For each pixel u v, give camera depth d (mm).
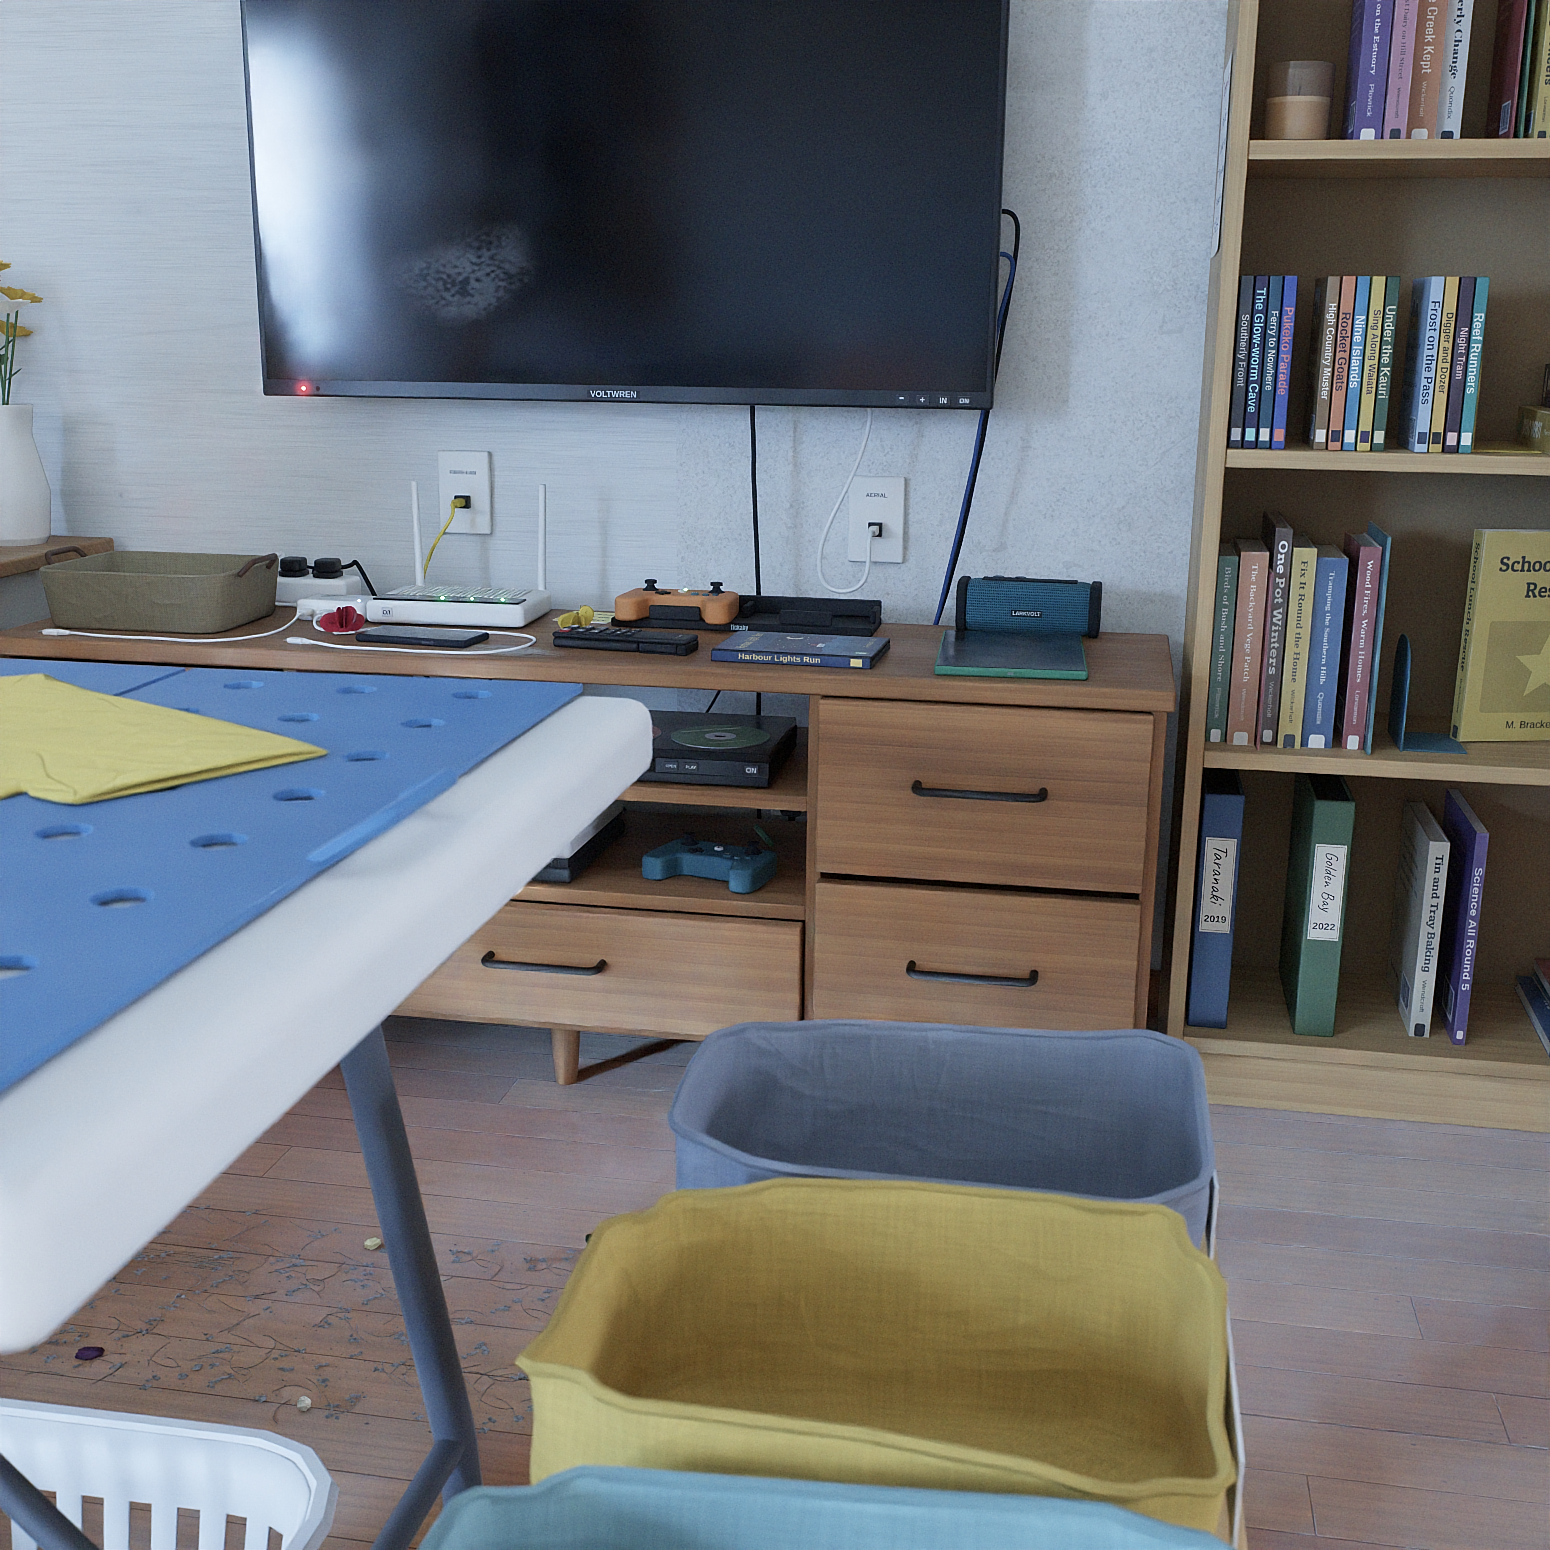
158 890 627
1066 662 2054
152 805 736
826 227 2209
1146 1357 793
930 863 2046
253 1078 530
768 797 2089
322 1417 1582
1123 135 2246
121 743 823
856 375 2247
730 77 2187
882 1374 829
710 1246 825
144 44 2451
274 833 697
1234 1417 671
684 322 2271
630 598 2286
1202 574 2065
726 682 2048
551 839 808
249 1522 1123
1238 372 2030
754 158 2205
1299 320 2238
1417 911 2209
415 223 2304
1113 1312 793
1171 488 2340
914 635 2283
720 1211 817
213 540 2611
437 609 2296
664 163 2227
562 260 2280
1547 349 2193
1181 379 2304
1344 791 2201
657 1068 2320
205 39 2433
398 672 2121
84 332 2570
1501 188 2159
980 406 2228
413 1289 998
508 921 2164
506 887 749
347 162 2301
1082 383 2329
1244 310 2012
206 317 2530
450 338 2333
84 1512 1454
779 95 2182
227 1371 1649
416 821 736
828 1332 830
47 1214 431
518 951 2171
